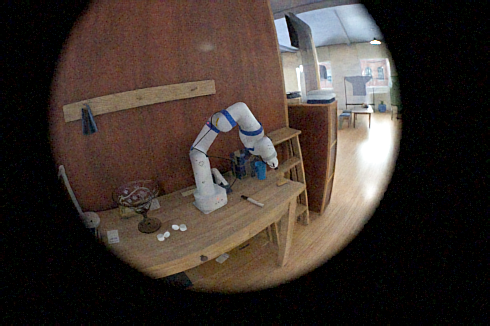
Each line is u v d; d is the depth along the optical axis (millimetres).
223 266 883
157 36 876
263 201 773
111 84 761
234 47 1166
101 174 736
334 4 2247
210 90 1061
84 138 685
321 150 1372
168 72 932
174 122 967
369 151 2400
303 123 1476
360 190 1540
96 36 678
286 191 817
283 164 1311
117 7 715
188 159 1022
